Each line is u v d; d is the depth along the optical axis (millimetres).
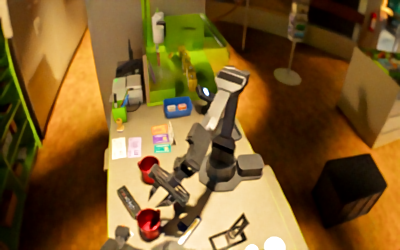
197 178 1071
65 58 3504
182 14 1742
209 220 925
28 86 2154
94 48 1716
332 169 1811
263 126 2830
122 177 1052
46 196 1974
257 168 1046
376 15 3686
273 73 3743
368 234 1770
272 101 3196
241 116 2944
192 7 1726
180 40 1832
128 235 713
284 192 2173
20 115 2099
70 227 1790
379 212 1928
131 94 1378
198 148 708
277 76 3630
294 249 827
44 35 2588
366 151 2563
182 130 1287
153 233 827
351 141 2688
